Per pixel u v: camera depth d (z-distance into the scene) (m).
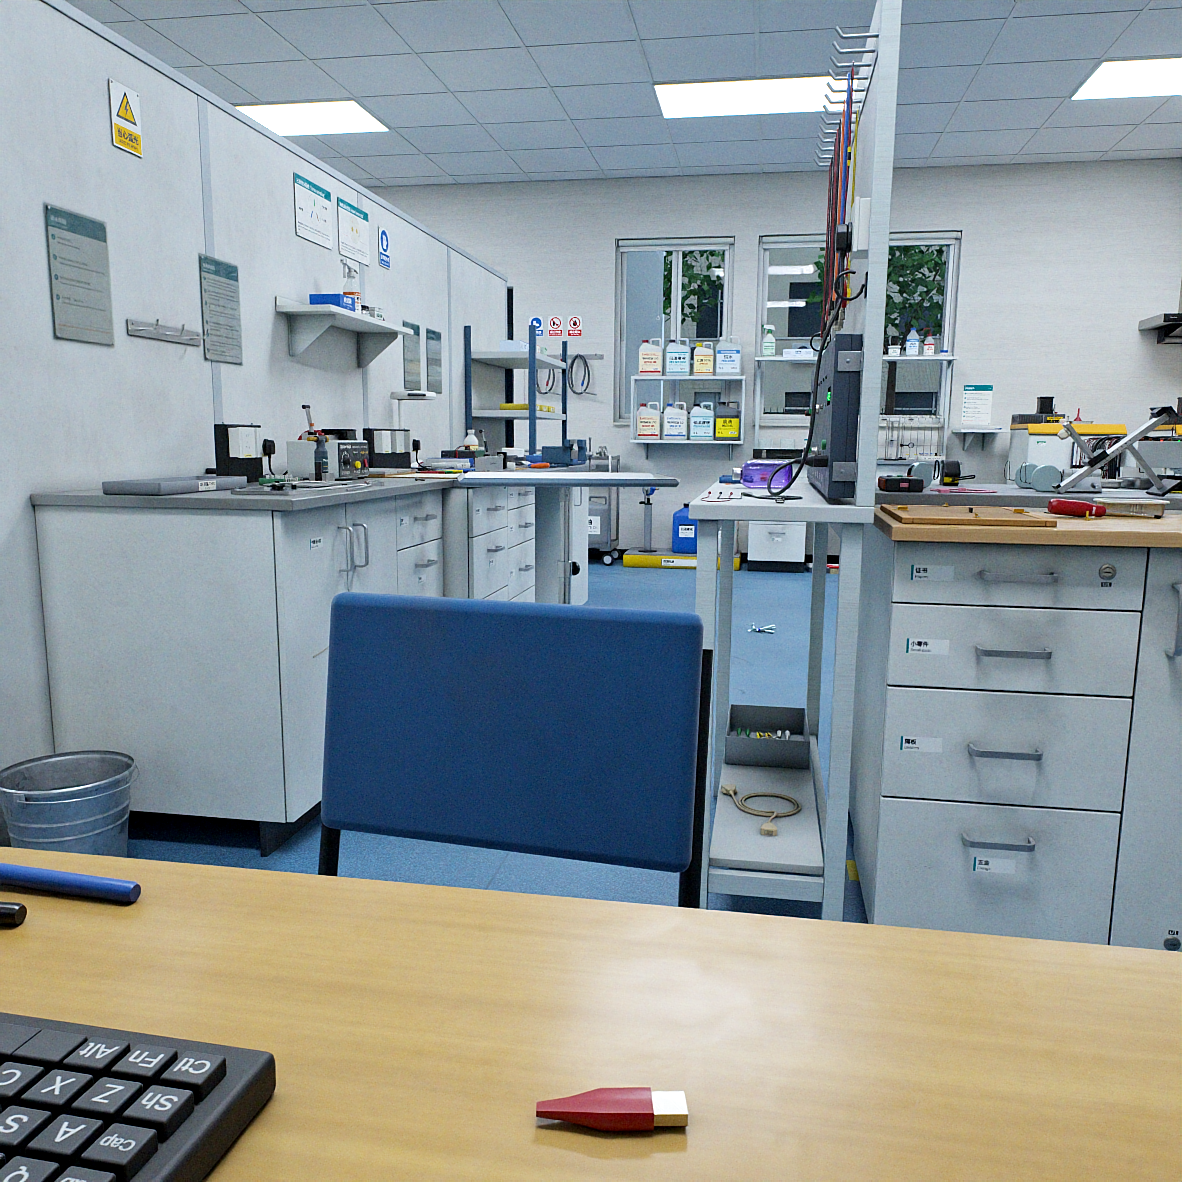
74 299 2.395
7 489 2.211
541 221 7.841
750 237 7.590
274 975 0.440
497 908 0.505
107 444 2.540
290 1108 0.353
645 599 6.134
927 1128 0.346
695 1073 0.375
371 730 1.048
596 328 7.900
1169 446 4.080
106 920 0.489
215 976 0.439
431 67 5.419
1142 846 1.681
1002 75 5.459
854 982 0.439
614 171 7.494
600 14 4.722
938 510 1.858
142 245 2.651
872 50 1.707
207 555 2.235
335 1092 0.362
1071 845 1.701
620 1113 0.341
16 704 2.262
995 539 1.609
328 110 6.105
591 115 6.199
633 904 0.510
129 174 2.587
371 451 3.811
